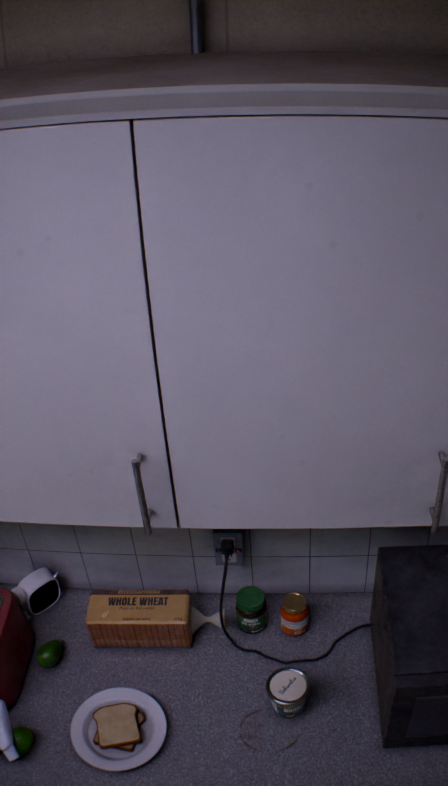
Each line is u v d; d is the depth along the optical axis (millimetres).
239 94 821
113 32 1087
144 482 1175
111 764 1359
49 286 977
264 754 1416
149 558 1750
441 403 1092
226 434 1120
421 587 1483
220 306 998
